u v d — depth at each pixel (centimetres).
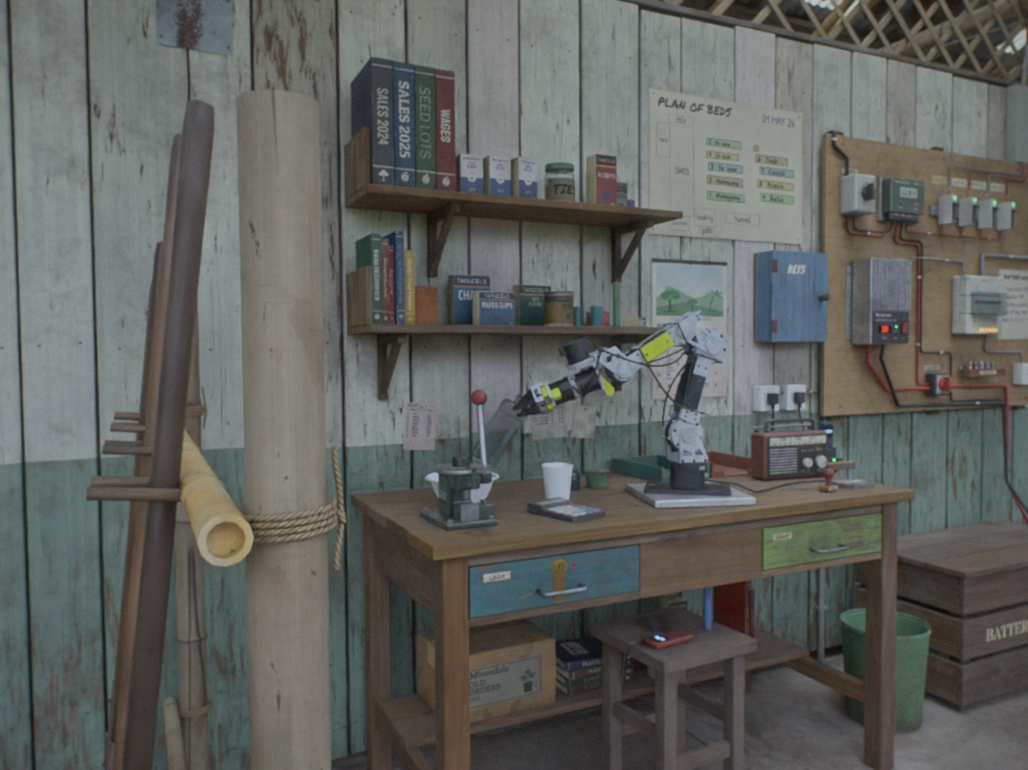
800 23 497.7
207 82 190.1
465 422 222.1
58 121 177.1
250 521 58.9
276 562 58.3
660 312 248.9
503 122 224.0
